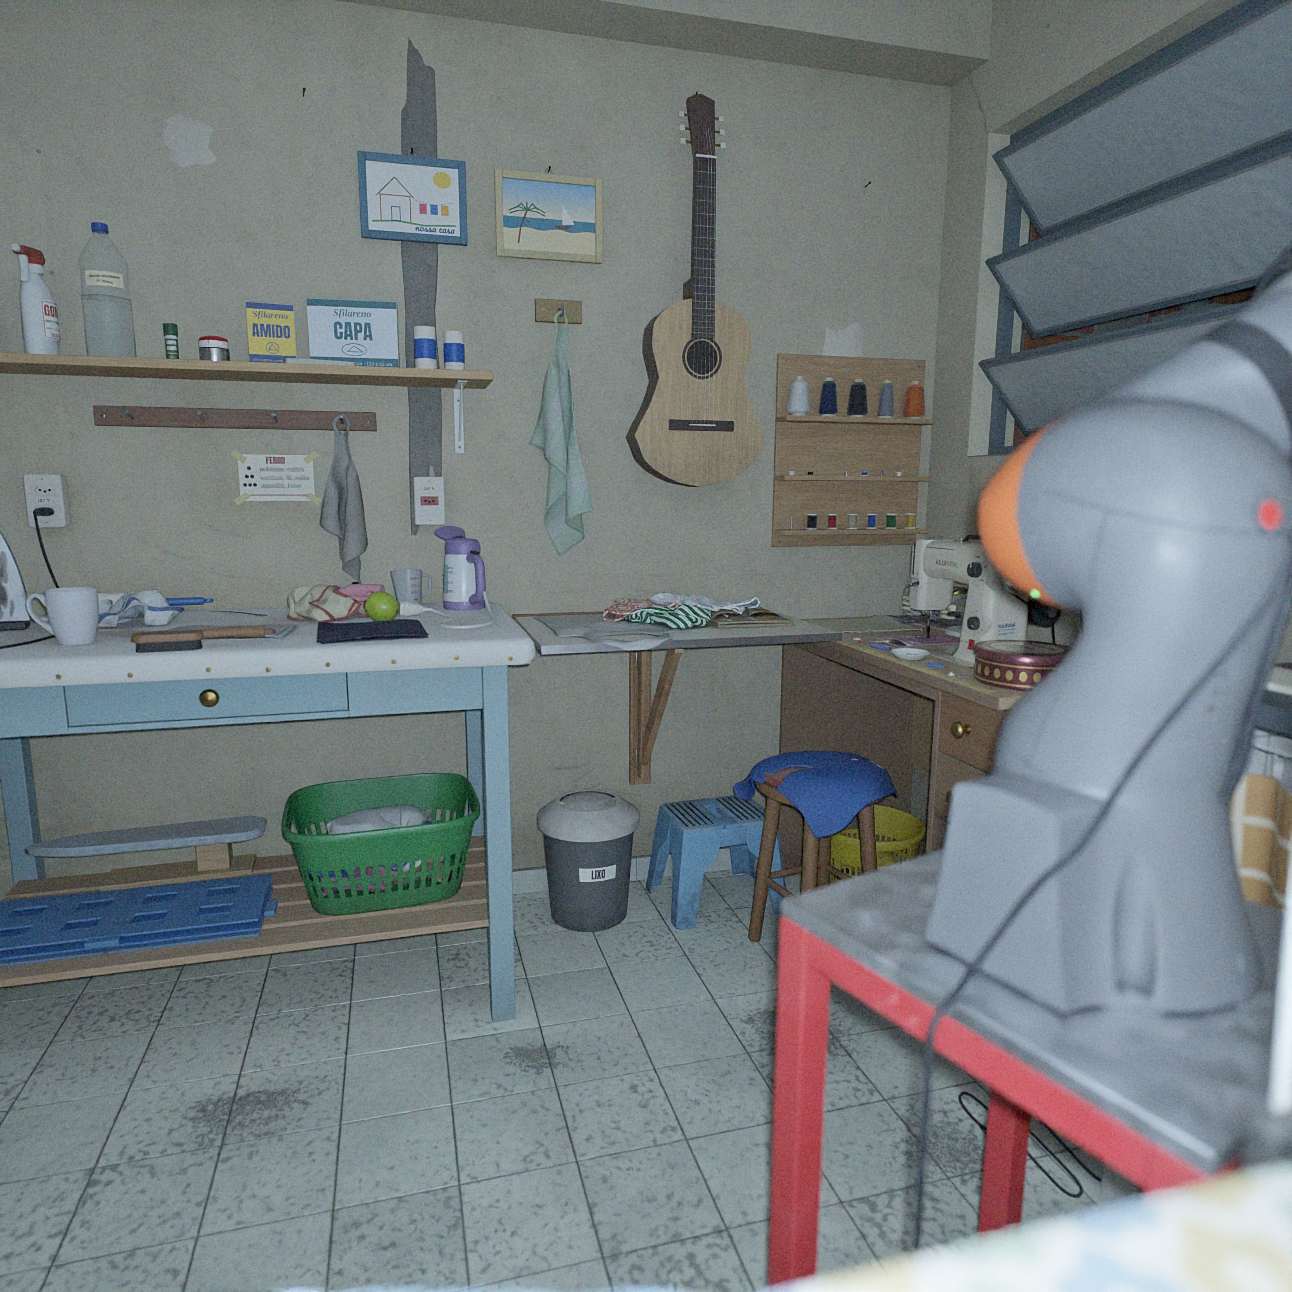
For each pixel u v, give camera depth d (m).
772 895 2.356
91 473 2.032
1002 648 1.690
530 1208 1.393
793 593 2.554
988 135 2.285
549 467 2.275
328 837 1.799
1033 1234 0.297
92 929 1.741
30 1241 1.329
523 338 2.237
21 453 1.989
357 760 2.302
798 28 2.126
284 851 2.293
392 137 2.081
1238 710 0.640
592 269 2.252
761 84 2.287
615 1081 1.693
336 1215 1.379
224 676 1.577
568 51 2.151
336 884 1.847
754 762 2.611
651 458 2.277
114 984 2.021
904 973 0.693
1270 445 0.610
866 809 2.061
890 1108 1.621
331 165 2.057
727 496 2.451
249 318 1.960
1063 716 0.670
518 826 2.449
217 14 1.949
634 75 2.200
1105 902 0.649
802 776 2.006
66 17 1.877
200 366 1.877
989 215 2.323
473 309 2.194
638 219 2.262
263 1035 1.833
